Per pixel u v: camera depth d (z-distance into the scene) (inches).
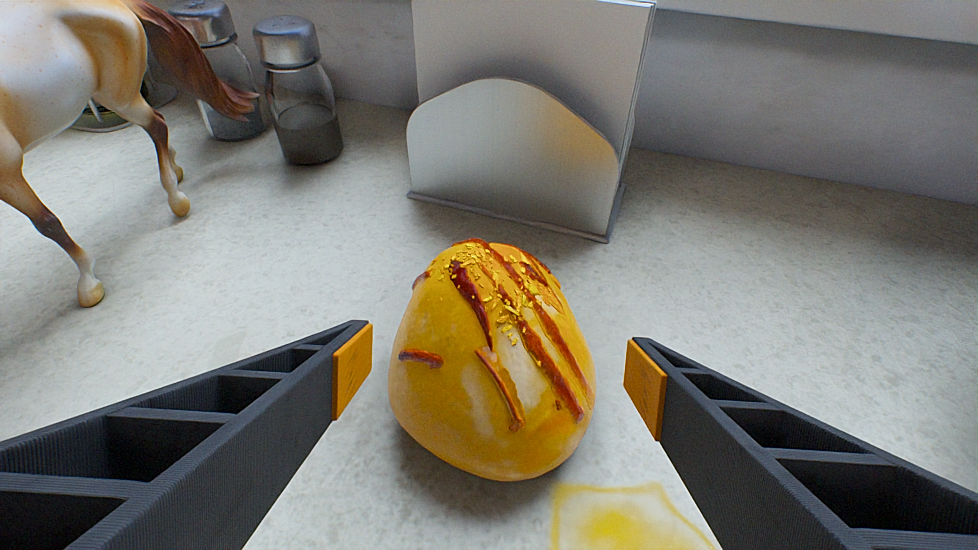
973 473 8.09
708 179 13.97
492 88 10.55
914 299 10.82
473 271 7.45
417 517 7.47
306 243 11.80
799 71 12.65
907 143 12.95
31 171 13.73
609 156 10.64
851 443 2.64
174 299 10.48
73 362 9.33
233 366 3.23
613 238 12.10
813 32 12.04
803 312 10.50
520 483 7.86
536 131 10.84
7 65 8.16
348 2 15.00
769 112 13.46
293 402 3.00
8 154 8.13
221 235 11.96
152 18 11.04
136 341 9.70
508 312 7.30
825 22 11.02
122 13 9.82
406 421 7.63
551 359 7.39
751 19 11.45
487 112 10.94
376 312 10.32
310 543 7.20
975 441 8.48
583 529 7.37
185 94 17.16
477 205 12.67
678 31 12.88
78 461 2.36
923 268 11.52
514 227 12.34
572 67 10.42
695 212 12.89
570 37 10.06
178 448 2.47
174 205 12.10
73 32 9.00
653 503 7.67
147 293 10.59
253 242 11.80
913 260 11.71
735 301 10.69
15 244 11.62
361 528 7.35
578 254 11.68
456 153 11.89
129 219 12.33
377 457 8.12
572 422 7.51
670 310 10.48
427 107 11.36
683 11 11.74
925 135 12.72
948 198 13.50
